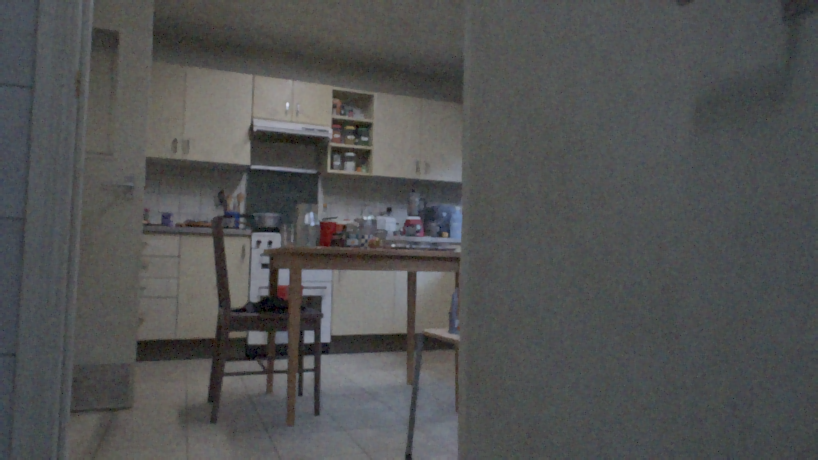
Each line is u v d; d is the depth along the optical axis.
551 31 1.085
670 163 0.791
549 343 1.049
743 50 0.689
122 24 2.671
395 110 4.798
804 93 0.615
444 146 4.950
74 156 1.126
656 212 0.812
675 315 0.771
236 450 2.054
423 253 2.594
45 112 1.068
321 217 4.846
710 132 0.729
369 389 3.109
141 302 3.782
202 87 4.236
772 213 0.645
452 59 4.869
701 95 0.745
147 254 3.809
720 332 0.703
